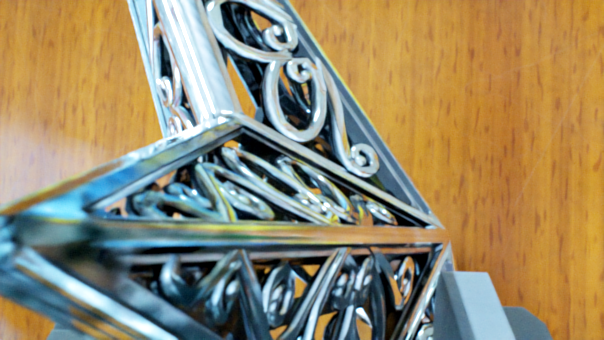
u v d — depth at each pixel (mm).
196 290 86
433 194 267
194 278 135
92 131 298
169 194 92
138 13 158
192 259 85
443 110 269
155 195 87
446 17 273
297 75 150
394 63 275
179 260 82
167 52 162
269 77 146
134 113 295
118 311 75
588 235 255
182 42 139
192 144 108
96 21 303
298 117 177
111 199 80
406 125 272
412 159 270
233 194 103
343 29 280
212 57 138
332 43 281
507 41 267
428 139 269
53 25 306
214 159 138
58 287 68
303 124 176
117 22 301
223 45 143
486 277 133
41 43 307
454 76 270
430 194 267
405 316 142
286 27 154
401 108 273
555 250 256
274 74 147
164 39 146
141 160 91
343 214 126
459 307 124
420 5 275
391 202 150
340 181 145
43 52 306
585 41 262
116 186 81
